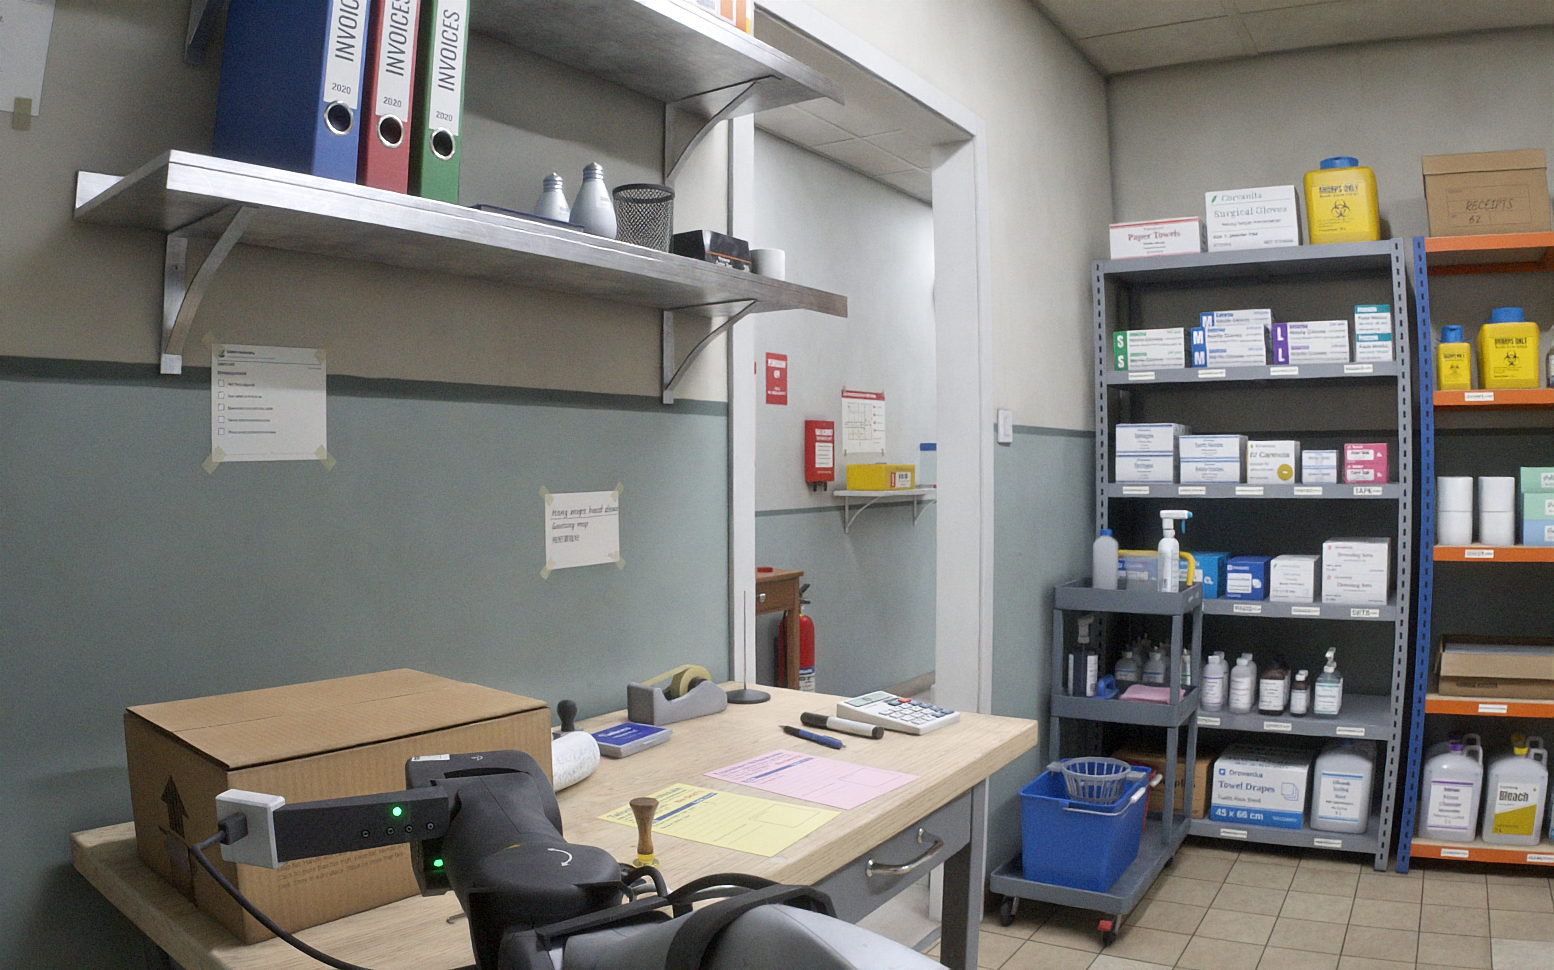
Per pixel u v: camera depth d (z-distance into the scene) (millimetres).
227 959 659
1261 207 3003
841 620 4963
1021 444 2878
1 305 836
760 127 4425
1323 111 3238
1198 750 3275
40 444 873
